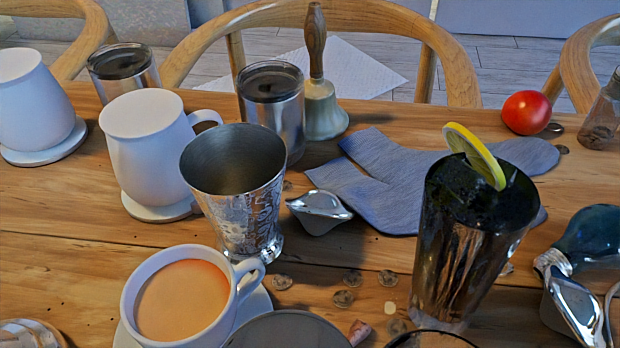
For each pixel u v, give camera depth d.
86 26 0.917
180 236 0.449
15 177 0.514
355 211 0.438
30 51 0.506
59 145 0.541
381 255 0.428
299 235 0.447
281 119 0.462
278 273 0.416
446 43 0.839
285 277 0.410
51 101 0.505
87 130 0.570
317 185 0.483
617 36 0.890
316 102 0.531
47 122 0.506
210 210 0.353
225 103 0.612
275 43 2.277
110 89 0.490
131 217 0.468
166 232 0.453
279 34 2.346
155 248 0.439
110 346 0.368
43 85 0.495
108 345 0.369
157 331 0.313
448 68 0.783
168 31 2.213
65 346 0.354
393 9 0.925
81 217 0.469
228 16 0.929
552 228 0.448
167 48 2.259
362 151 0.523
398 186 0.478
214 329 0.303
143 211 0.463
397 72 2.061
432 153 0.517
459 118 0.579
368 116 0.585
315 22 0.472
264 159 0.406
